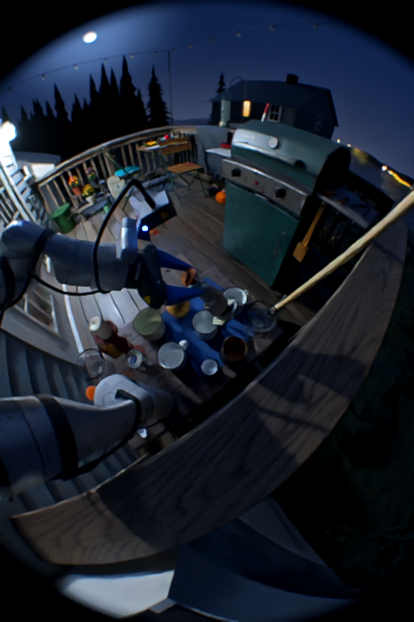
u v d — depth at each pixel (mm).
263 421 184
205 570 88
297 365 215
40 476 57
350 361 216
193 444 169
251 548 537
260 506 1533
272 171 711
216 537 534
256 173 734
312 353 223
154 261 289
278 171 690
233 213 1129
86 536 69
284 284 1460
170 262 332
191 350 636
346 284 282
